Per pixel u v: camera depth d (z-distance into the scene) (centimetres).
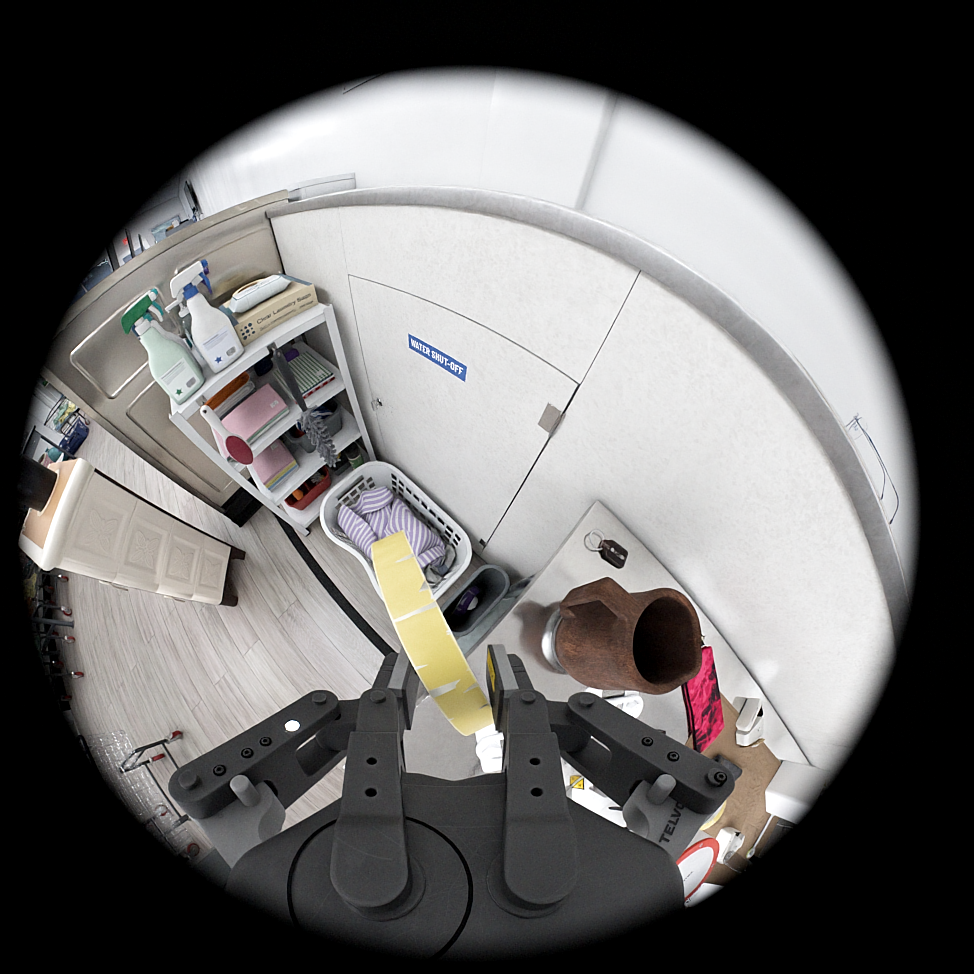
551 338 29.8
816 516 13.9
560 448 43.8
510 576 112.6
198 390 39.1
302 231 36.7
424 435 77.9
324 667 109.6
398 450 103.6
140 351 33.8
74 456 111.0
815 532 14.6
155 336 22.1
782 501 17.6
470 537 114.4
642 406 27.4
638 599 21.4
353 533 104.6
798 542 17.2
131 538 46.8
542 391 37.8
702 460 25.0
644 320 19.6
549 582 38.3
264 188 53.6
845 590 11.6
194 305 25.1
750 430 17.6
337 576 113.9
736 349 14.0
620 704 31.6
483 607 94.1
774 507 18.9
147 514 54.6
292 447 95.6
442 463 82.8
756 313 21.1
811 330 14.0
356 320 56.1
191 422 69.0
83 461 24.8
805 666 19.6
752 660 32.0
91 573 28.6
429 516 114.0
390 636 107.2
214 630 103.8
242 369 44.6
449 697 8.6
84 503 26.7
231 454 52.4
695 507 29.8
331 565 115.3
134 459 132.0
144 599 96.2
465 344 41.0
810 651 18.3
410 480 110.0
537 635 35.3
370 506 106.0
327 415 90.3
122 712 55.7
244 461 57.8
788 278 12.0
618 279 18.0
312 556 115.5
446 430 67.0
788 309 15.5
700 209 14.6
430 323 42.0
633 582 39.5
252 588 117.9
